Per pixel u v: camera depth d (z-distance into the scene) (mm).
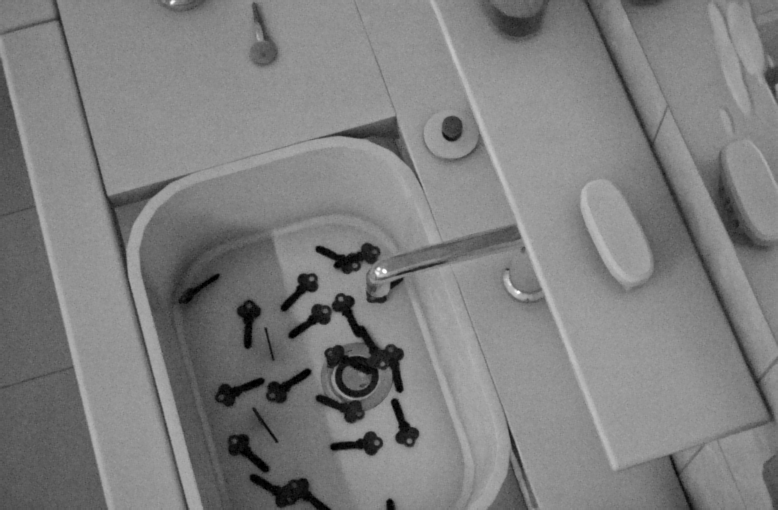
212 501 1255
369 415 1360
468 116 1333
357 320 1401
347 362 1376
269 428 1354
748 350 944
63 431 2091
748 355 946
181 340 1388
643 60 983
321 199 1413
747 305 921
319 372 1378
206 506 1208
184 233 1368
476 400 1264
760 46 762
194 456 1234
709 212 941
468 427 1327
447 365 1349
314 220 1443
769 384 923
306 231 1441
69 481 2060
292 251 1431
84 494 2052
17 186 2258
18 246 2215
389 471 1337
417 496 1328
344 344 1390
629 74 1022
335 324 1399
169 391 1225
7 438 2086
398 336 1394
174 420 1214
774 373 908
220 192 1339
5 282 2189
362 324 1399
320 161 1346
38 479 2061
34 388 2118
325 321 1397
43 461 2072
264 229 1432
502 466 1200
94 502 2047
